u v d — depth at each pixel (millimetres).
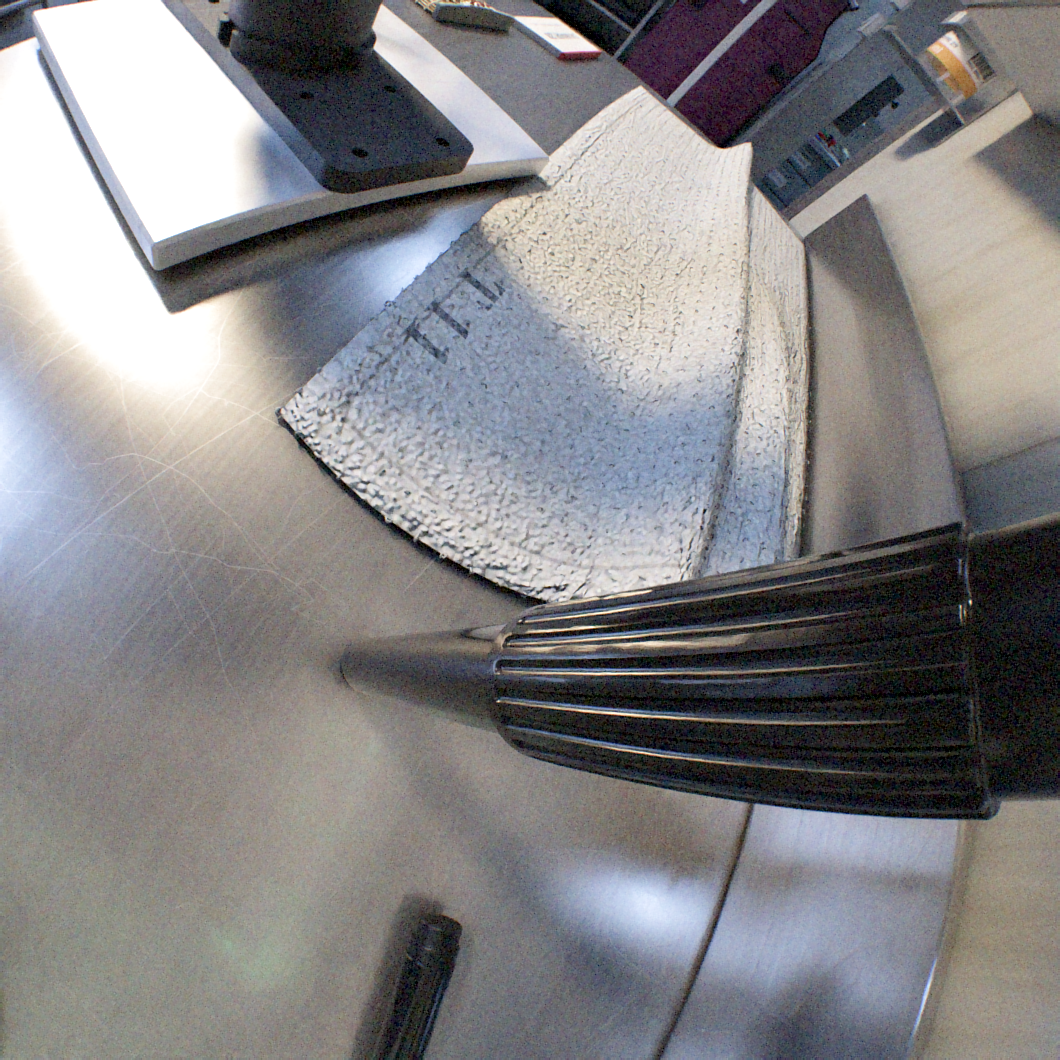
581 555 156
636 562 149
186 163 115
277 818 98
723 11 1131
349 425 135
